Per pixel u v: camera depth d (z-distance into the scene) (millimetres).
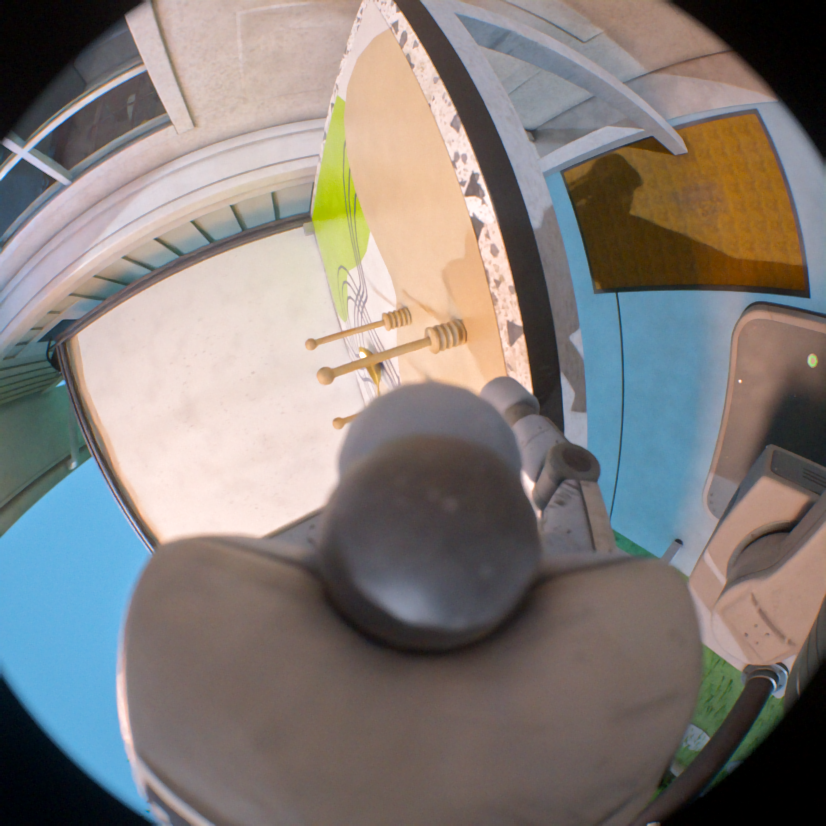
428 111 124
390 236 263
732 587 115
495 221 134
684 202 350
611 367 814
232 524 778
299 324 739
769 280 229
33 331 351
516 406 123
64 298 383
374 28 94
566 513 74
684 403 582
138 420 614
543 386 168
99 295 540
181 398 660
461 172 136
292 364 756
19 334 286
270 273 671
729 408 312
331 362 786
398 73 118
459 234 167
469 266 173
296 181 556
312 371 772
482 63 107
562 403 178
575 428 204
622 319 707
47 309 342
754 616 75
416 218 204
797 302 175
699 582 201
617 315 719
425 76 104
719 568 173
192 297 608
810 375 129
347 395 828
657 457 717
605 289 718
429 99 117
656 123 203
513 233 138
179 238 564
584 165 545
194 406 677
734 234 269
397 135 167
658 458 713
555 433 104
